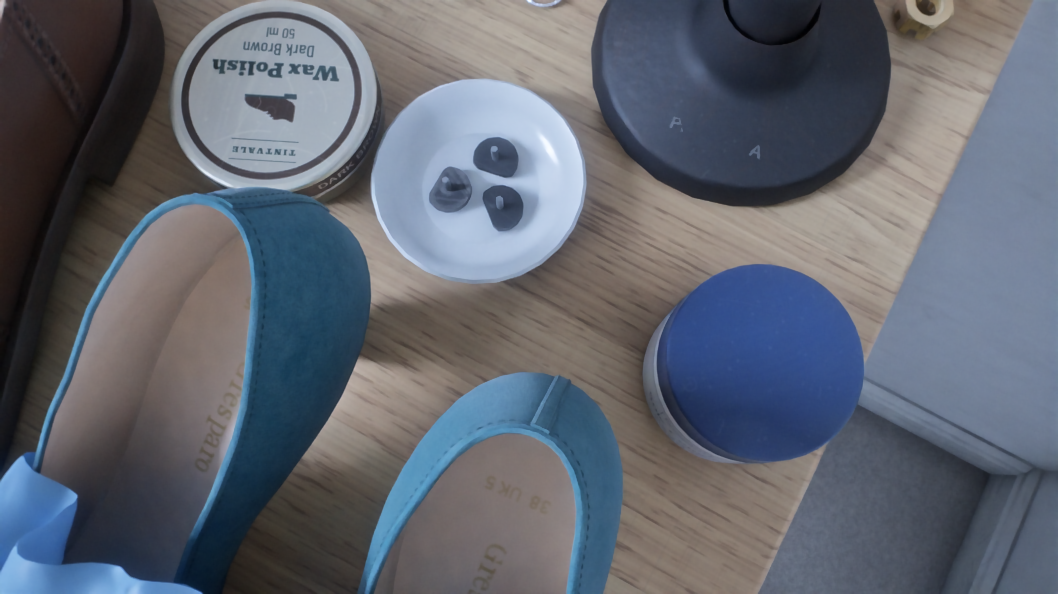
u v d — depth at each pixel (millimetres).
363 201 319
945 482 1138
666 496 298
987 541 1064
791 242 316
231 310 242
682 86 306
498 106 316
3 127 263
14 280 288
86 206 319
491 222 310
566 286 313
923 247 657
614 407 304
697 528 296
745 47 282
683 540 295
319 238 207
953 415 1030
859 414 1156
